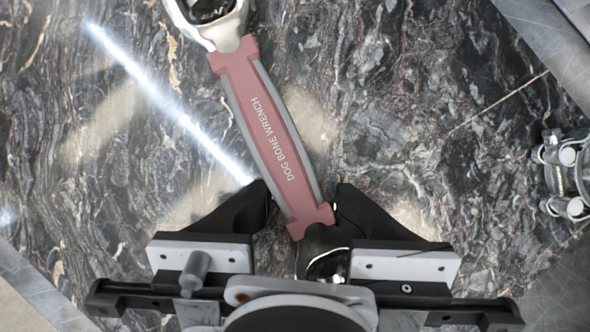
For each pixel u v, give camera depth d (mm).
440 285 123
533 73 209
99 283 127
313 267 209
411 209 210
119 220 201
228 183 203
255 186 185
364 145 206
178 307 120
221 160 202
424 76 205
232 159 202
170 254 125
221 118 200
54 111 195
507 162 211
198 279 113
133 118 197
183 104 199
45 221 198
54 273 200
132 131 198
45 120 195
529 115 210
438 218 211
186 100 198
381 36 202
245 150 202
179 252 124
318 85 202
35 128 195
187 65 197
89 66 194
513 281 216
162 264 128
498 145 210
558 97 210
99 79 195
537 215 214
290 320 91
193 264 116
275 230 206
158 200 201
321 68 201
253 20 198
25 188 197
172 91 198
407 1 202
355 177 207
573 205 192
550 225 215
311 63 201
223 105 200
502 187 212
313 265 208
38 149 196
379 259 120
